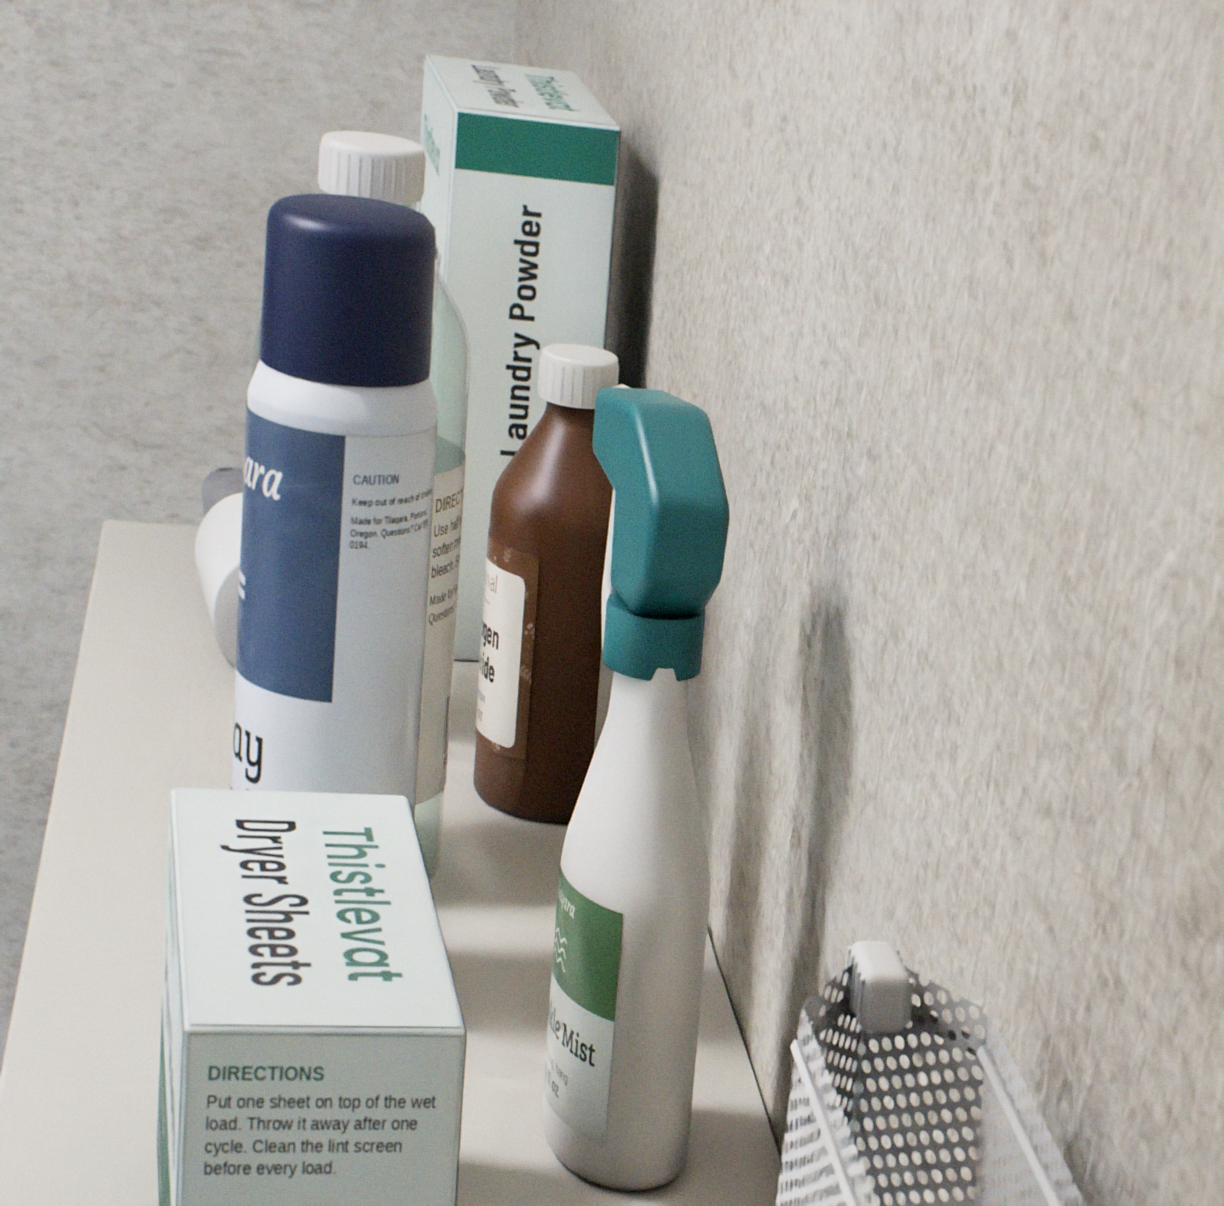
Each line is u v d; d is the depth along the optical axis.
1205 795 0.597
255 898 0.855
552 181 1.400
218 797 0.922
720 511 0.923
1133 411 0.656
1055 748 0.707
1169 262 0.635
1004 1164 0.737
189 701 1.340
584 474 1.240
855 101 0.974
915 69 0.888
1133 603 0.650
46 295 2.244
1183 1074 0.604
